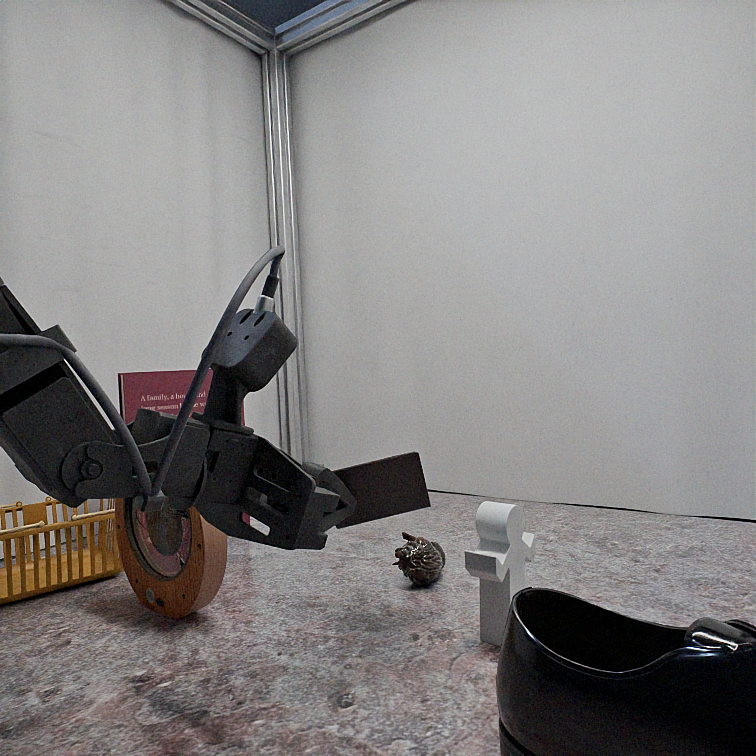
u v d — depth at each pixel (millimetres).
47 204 788
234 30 1052
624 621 307
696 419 764
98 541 725
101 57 857
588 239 836
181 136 982
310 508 322
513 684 284
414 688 391
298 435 1127
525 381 893
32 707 391
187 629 500
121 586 613
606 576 573
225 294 1050
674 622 468
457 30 940
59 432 270
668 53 765
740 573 564
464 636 462
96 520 610
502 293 912
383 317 1046
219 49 1055
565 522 769
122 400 736
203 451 322
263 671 424
